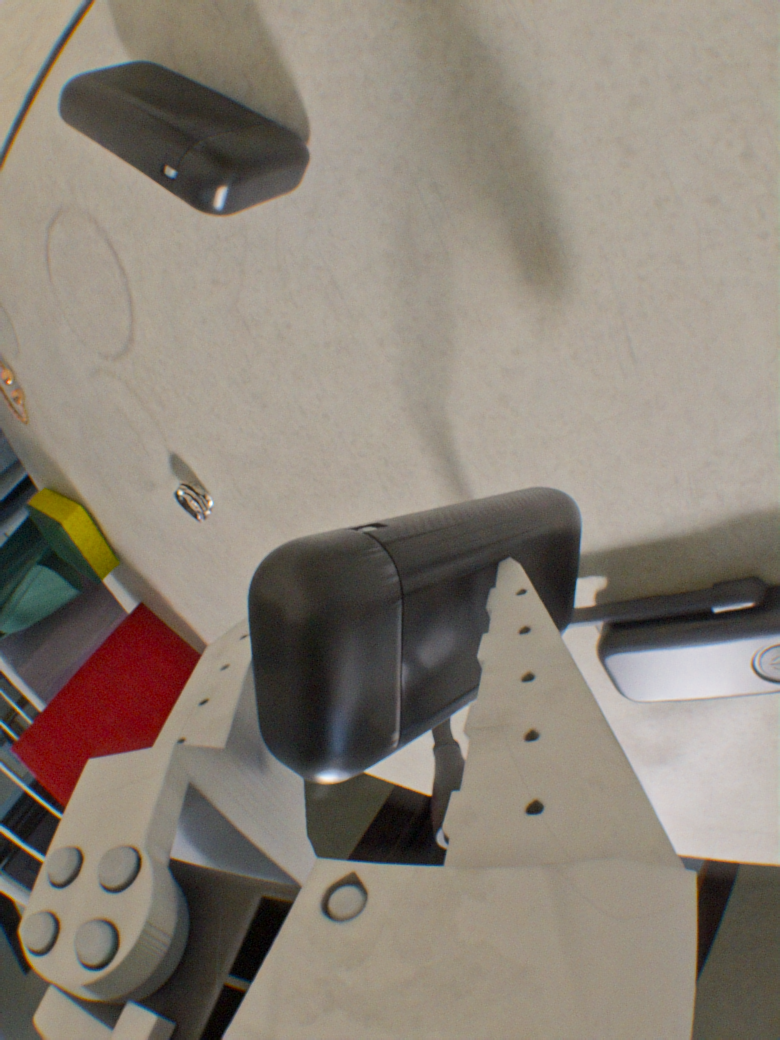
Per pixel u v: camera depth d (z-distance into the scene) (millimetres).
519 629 75
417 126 111
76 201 186
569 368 135
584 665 208
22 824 2061
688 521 143
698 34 66
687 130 82
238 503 265
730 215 89
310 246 150
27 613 640
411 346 156
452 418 166
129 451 299
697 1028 622
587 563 174
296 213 144
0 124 173
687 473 135
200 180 105
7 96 153
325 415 193
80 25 120
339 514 226
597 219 107
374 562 75
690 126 82
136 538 386
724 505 134
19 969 1166
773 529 129
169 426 255
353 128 119
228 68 118
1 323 305
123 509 365
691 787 227
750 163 79
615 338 123
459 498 186
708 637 141
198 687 90
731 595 135
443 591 84
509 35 86
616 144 93
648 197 97
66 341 263
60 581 677
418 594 79
